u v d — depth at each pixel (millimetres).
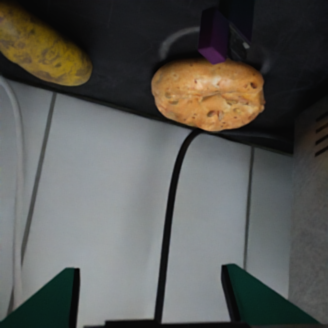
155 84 519
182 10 459
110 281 547
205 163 619
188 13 461
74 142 577
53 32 476
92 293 538
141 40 499
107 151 586
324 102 516
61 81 505
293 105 566
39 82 579
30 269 527
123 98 588
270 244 616
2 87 570
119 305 543
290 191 644
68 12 476
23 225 537
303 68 510
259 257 607
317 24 457
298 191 520
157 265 567
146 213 580
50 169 561
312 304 464
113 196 574
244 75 497
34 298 224
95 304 536
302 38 474
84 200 562
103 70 547
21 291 468
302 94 547
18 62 481
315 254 475
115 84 566
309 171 511
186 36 487
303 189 513
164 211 587
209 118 546
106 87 573
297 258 497
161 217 584
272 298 226
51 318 213
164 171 600
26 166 554
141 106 599
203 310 569
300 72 516
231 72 494
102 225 561
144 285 557
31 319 212
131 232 569
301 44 481
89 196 565
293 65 508
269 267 608
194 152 619
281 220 629
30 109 573
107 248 556
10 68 562
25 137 562
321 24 456
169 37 491
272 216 627
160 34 489
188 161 613
